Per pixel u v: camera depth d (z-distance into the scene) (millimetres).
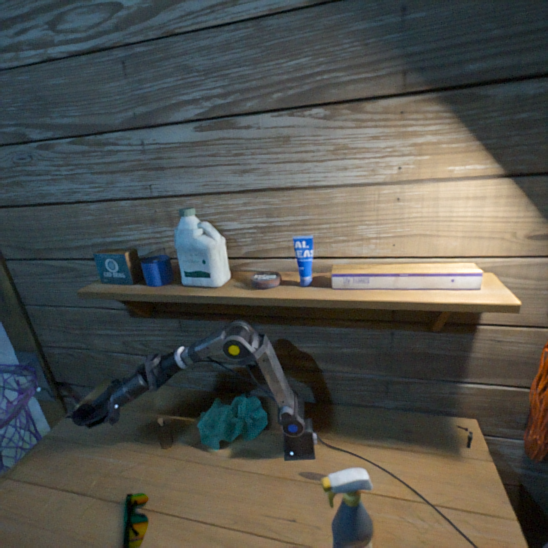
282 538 733
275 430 1016
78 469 949
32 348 1362
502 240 785
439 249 829
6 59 928
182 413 1119
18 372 1322
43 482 922
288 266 951
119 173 976
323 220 876
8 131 1015
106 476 920
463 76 686
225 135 856
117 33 827
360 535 620
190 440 1009
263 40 752
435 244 827
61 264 1170
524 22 633
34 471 958
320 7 702
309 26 720
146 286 951
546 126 684
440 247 827
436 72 694
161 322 1155
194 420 1087
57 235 1125
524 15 629
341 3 691
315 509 784
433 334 919
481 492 785
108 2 805
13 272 1247
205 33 776
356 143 786
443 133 734
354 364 1022
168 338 1175
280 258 964
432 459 875
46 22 861
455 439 925
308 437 900
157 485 880
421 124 738
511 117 693
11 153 1045
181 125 875
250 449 959
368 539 633
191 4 762
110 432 1067
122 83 870
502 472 1036
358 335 980
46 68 908
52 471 952
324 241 897
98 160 977
